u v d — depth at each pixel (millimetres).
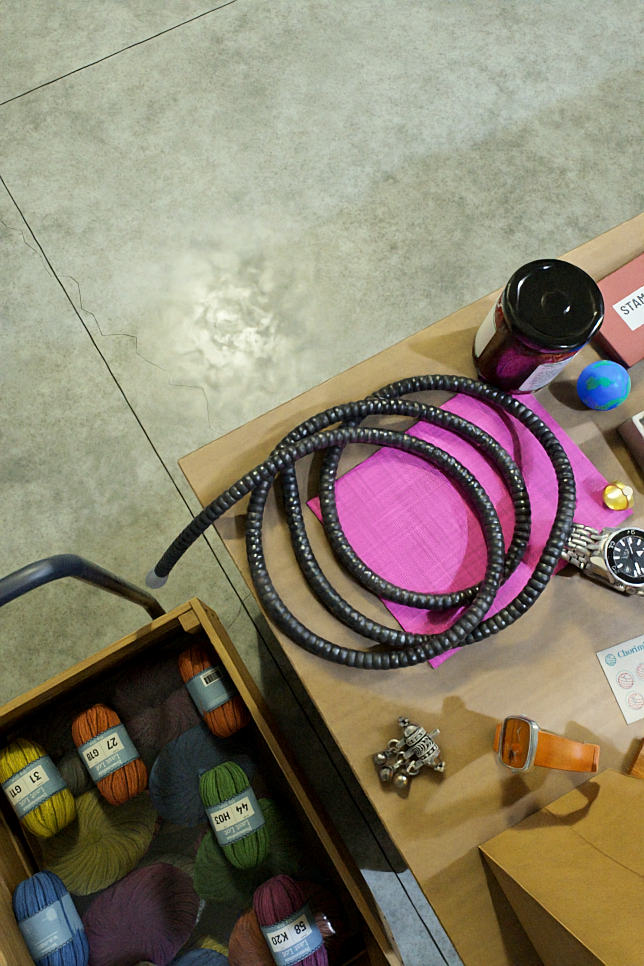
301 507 598
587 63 1784
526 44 1791
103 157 1686
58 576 687
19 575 669
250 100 1732
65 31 1759
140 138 1700
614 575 529
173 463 1530
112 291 1612
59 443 1532
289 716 1425
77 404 1552
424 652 549
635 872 421
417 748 546
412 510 598
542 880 445
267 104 1731
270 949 1026
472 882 540
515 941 532
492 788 554
